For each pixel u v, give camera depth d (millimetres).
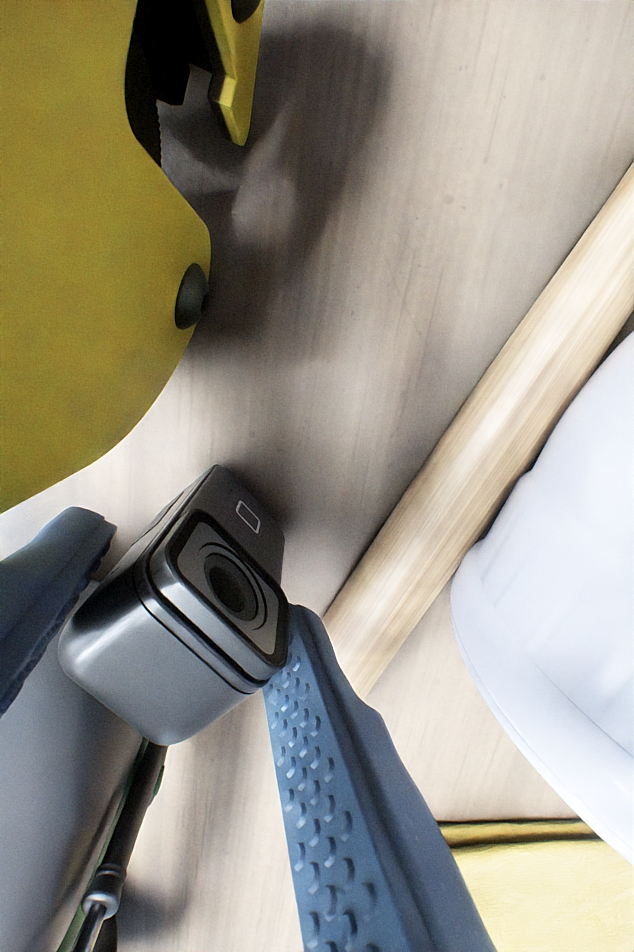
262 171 118
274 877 206
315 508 149
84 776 86
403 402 139
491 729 183
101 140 54
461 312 131
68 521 79
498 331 134
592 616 74
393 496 149
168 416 137
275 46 110
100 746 91
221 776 185
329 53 111
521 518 97
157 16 80
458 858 186
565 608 79
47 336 56
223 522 110
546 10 110
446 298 130
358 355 134
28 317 51
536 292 131
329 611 147
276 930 218
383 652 140
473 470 120
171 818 191
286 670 89
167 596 72
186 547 82
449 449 124
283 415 139
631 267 105
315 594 159
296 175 119
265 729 178
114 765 93
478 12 110
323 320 130
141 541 99
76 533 76
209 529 94
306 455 143
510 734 85
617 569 72
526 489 102
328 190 120
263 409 138
